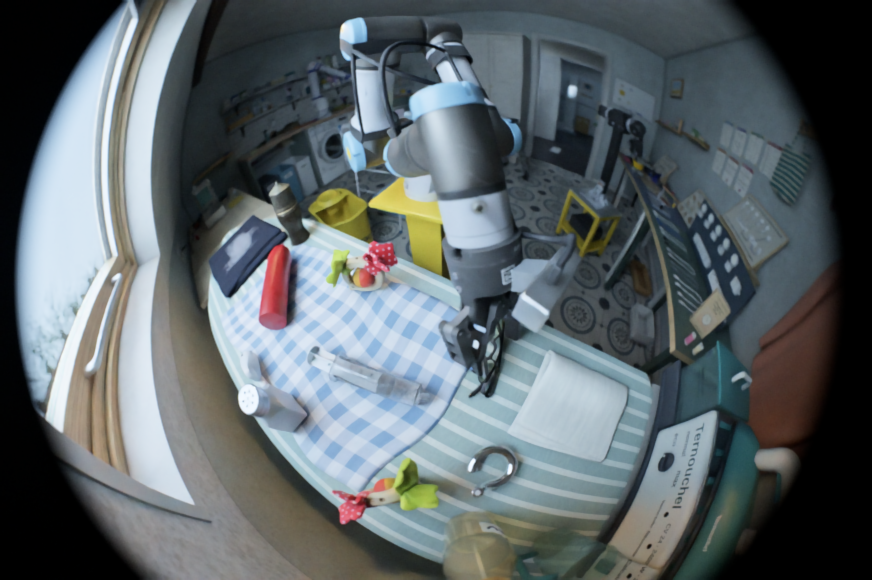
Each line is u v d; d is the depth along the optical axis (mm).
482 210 166
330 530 185
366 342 323
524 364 288
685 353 331
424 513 168
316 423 244
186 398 190
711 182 450
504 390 269
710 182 463
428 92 126
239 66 892
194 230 1041
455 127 138
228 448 201
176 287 438
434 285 382
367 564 124
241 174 1886
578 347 292
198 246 860
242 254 454
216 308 373
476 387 275
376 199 534
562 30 1021
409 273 401
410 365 299
